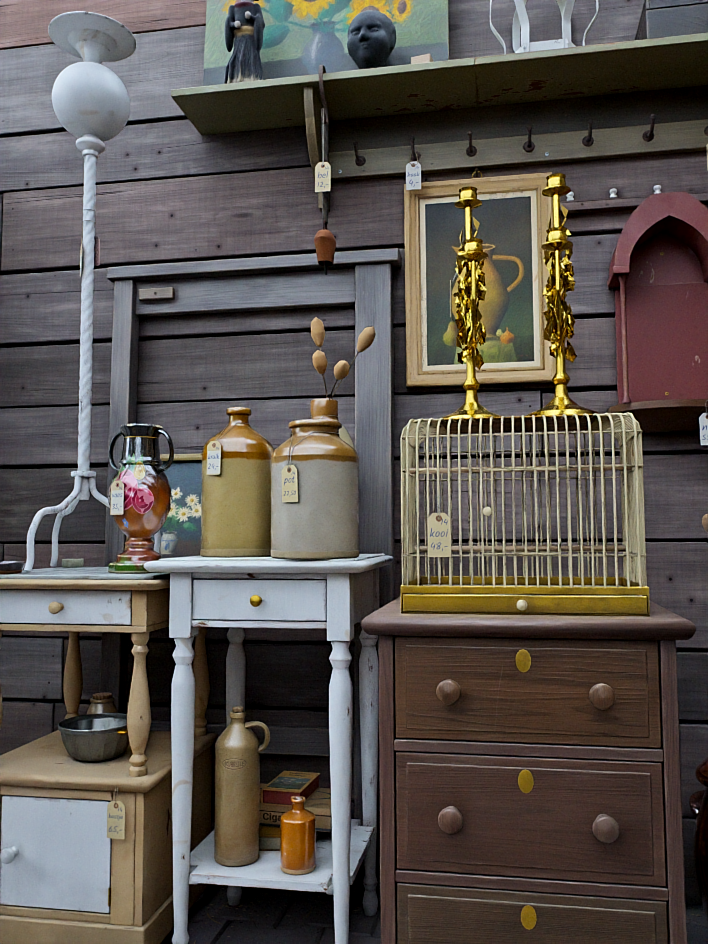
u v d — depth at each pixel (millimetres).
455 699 1160
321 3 1999
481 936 1161
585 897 1144
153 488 1611
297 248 2005
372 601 1741
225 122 2006
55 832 1525
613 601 1188
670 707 1142
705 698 1764
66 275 2109
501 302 1894
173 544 1890
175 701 1509
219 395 2010
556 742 1166
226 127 2031
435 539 1238
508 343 1885
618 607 1186
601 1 1920
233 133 2058
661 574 1797
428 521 1242
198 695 1813
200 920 1706
